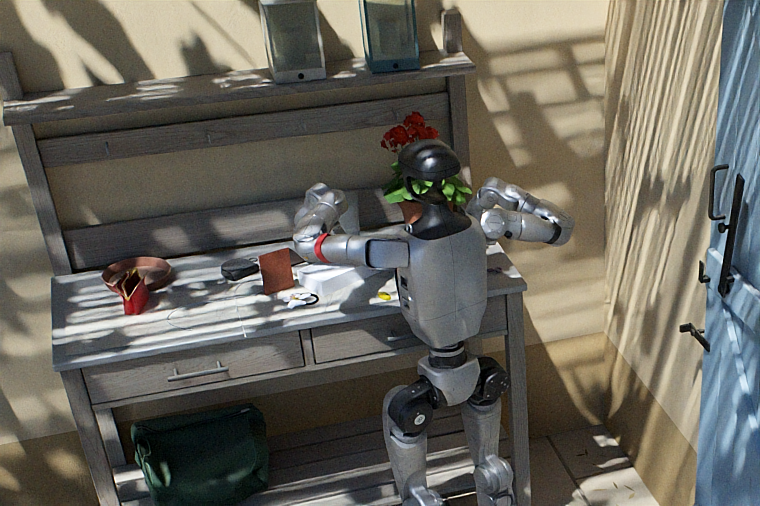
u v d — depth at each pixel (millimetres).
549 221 2888
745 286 2641
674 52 2922
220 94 2874
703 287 3052
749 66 2452
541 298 3726
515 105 3350
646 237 3355
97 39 2867
